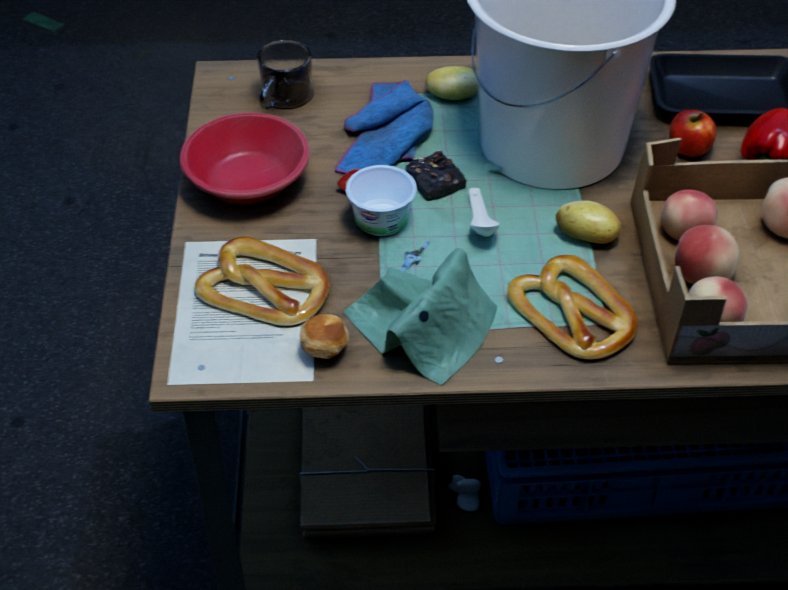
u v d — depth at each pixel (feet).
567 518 6.446
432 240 5.406
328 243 5.398
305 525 6.285
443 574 6.273
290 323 5.021
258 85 6.216
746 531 6.451
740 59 6.218
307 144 5.599
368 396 4.801
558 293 5.077
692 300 4.631
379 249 5.367
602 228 5.280
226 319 5.076
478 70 5.502
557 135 5.373
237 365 4.899
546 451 6.757
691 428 5.297
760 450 6.760
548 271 5.133
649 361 4.912
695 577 6.258
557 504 6.402
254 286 5.143
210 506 5.489
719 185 5.494
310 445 6.639
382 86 6.185
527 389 4.812
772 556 6.345
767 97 6.123
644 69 5.315
